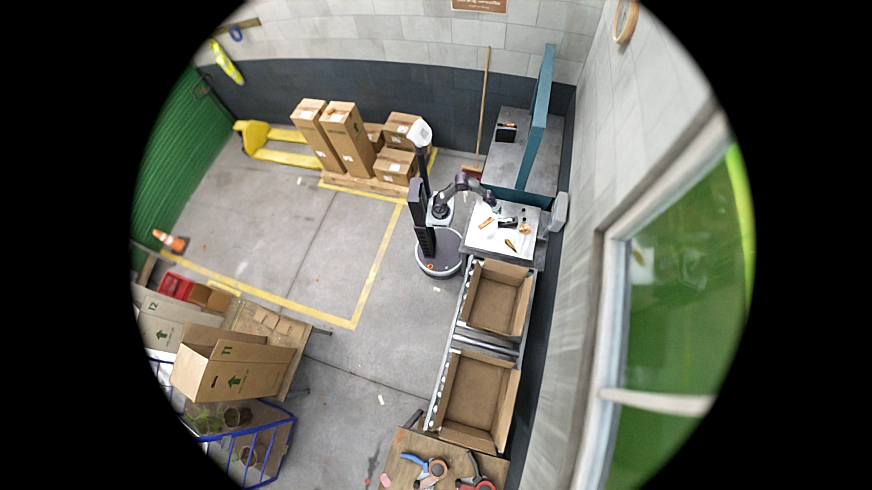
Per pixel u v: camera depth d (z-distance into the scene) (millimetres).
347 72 2771
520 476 1242
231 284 2948
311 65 2779
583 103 1869
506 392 1431
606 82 1388
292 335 2242
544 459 1030
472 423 1591
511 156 2348
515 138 2424
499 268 1699
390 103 3038
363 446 2257
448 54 2319
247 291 2902
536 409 1344
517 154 2352
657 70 803
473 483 1458
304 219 3213
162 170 3007
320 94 3163
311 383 2493
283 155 3541
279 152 3571
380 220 3133
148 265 2798
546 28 1884
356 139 2678
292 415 2232
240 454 1831
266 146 3761
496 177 2273
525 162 1902
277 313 2333
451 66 2423
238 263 3048
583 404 927
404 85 2760
